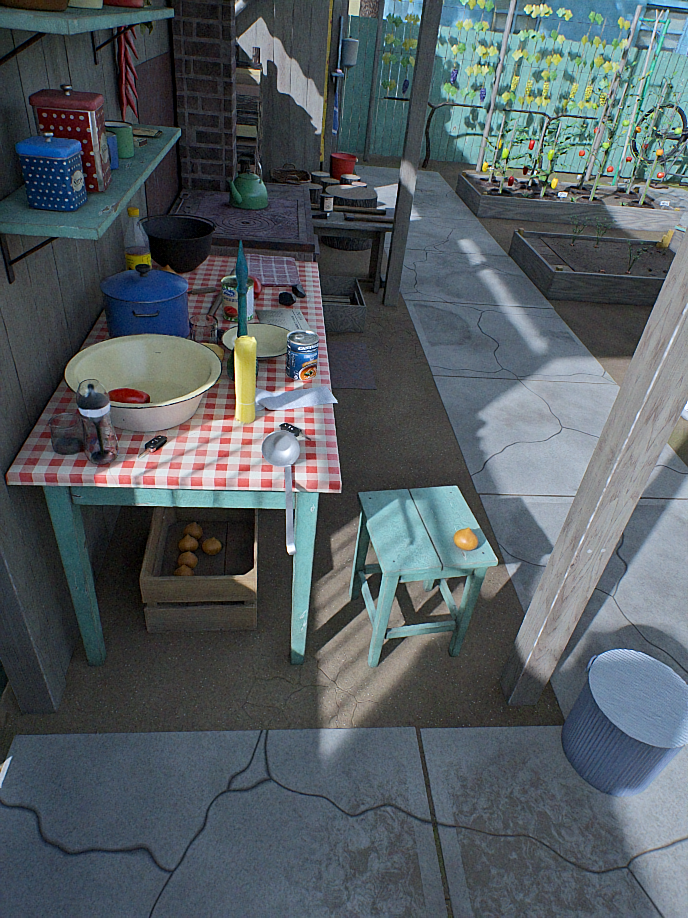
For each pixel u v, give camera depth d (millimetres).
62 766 1530
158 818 1455
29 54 1340
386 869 1414
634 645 2002
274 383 1666
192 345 1574
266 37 5296
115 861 1376
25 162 1141
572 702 1811
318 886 1374
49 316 1506
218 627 1887
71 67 1603
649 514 2562
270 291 2181
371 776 1582
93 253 1844
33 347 1412
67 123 1232
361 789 1553
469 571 1679
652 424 1200
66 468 1300
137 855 1389
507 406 3171
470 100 7827
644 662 1615
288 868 1397
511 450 2848
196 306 2019
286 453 1394
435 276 4643
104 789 1496
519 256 5016
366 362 3418
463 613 1779
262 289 2189
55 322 1548
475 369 3474
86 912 1296
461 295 4376
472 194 6310
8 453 1297
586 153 8310
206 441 1424
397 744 1657
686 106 8055
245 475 1337
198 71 2975
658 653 1985
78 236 1143
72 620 1753
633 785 1561
